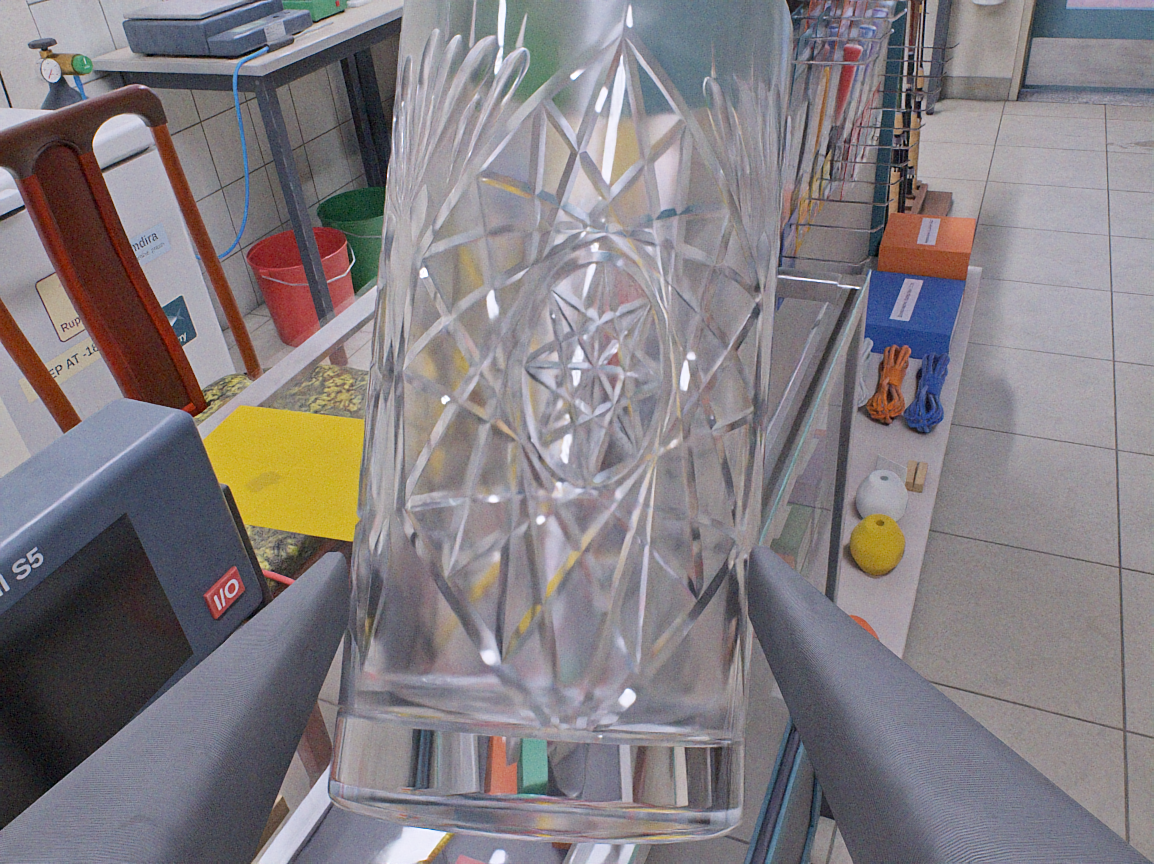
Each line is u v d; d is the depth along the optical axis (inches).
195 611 17.59
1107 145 142.37
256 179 115.73
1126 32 156.01
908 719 4.17
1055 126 150.88
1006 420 87.53
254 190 115.74
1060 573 71.19
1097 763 57.92
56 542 14.56
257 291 119.18
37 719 14.77
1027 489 79.35
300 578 5.80
